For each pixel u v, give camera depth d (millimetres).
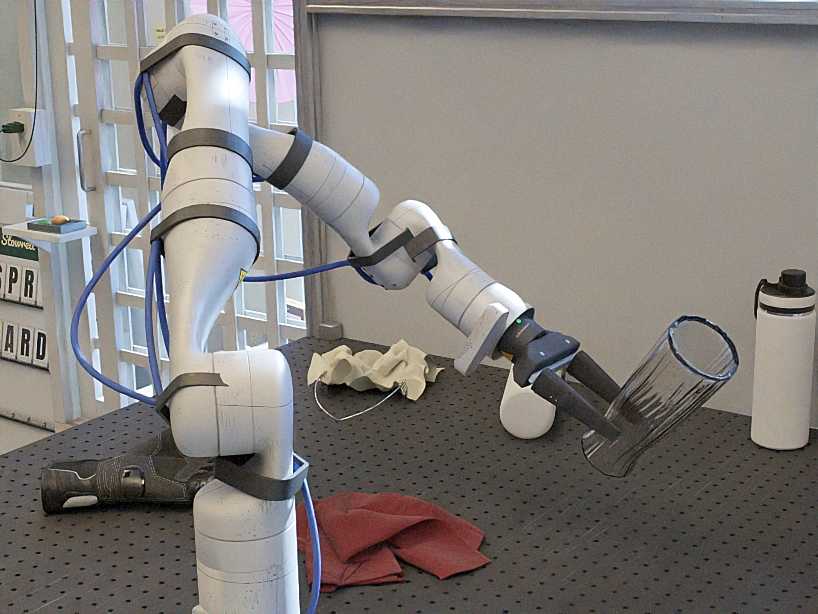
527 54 2048
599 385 1528
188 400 1169
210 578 1225
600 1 1926
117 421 2003
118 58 2724
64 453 1884
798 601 1434
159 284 1321
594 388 1532
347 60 2245
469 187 2163
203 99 1365
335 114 2286
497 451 1859
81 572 1533
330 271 2372
